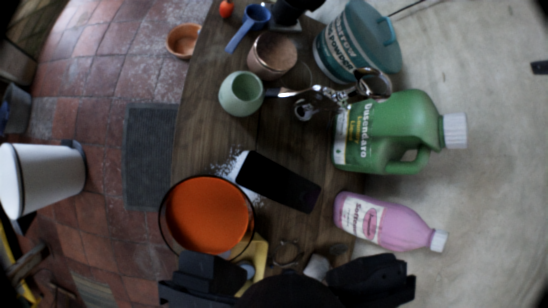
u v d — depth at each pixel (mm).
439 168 260
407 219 218
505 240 87
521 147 84
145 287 726
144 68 763
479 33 125
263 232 310
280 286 56
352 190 407
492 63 121
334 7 593
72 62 472
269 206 315
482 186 164
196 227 143
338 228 392
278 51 253
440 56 238
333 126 372
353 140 309
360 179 420
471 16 125
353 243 421
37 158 207
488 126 156
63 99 477
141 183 782
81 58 512
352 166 318
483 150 168
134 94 750
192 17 859
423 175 295
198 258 99
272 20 296
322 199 368
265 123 310
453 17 171
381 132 253
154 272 777
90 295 455
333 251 381
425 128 186
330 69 339
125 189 734
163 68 819
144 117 786
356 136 303
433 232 180
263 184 262
